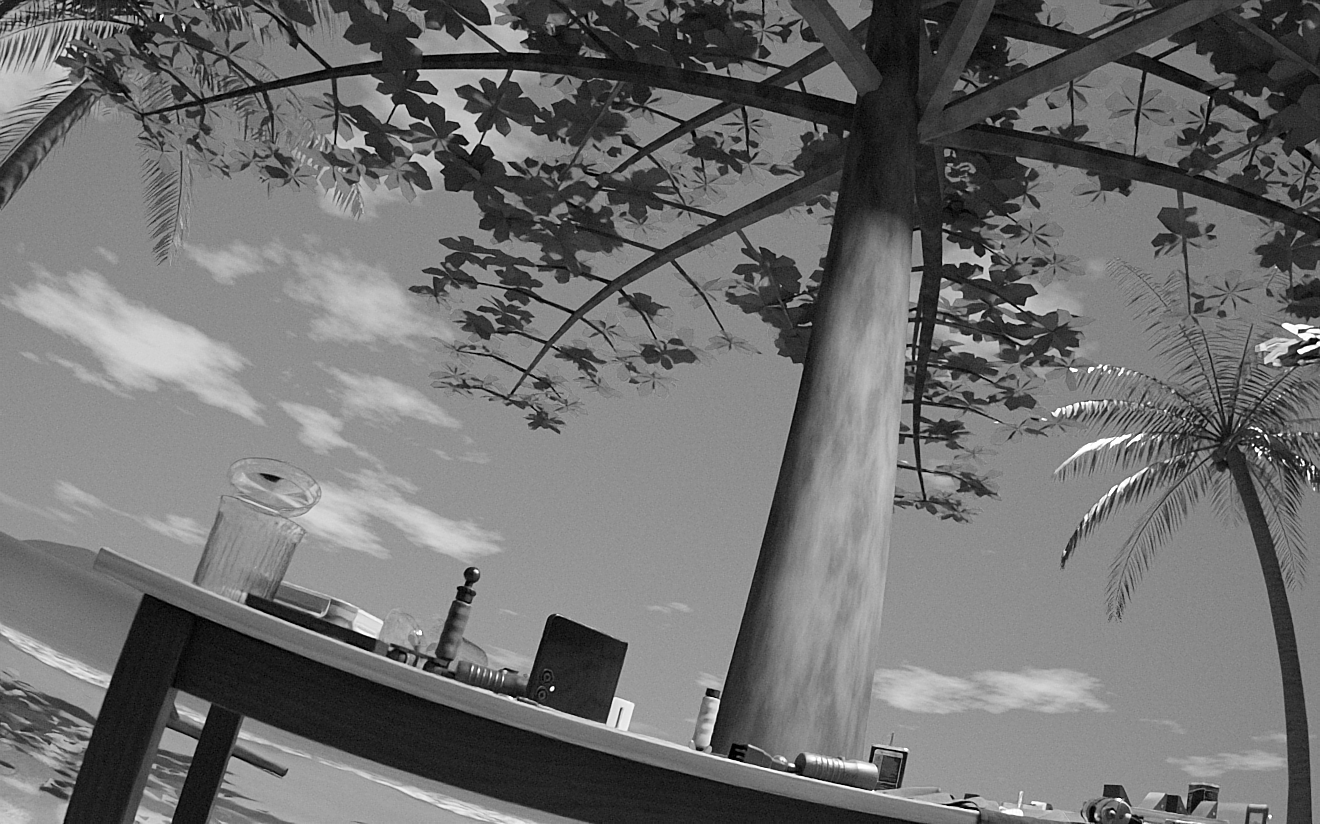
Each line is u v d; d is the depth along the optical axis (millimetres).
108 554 659
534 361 7632
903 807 814
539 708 740
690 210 4903
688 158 6442
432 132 4932
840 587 2396
